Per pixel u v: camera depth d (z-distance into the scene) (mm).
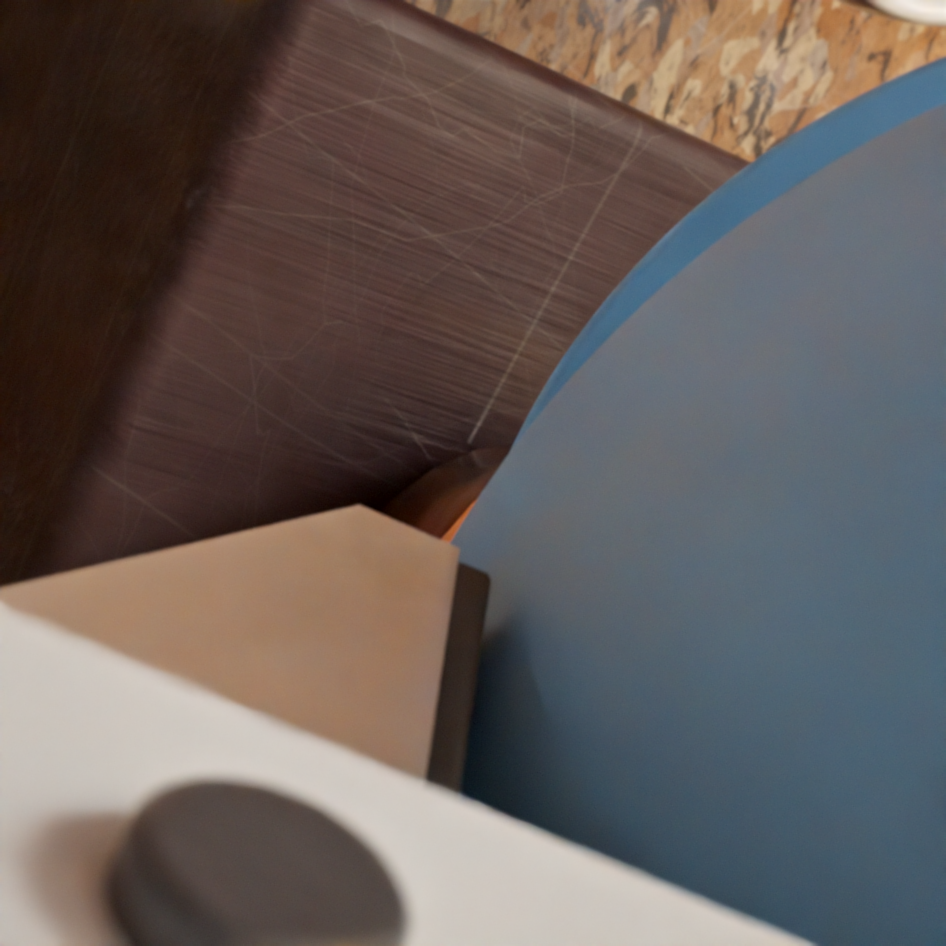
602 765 102
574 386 129
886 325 106
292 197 266
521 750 107
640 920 55
